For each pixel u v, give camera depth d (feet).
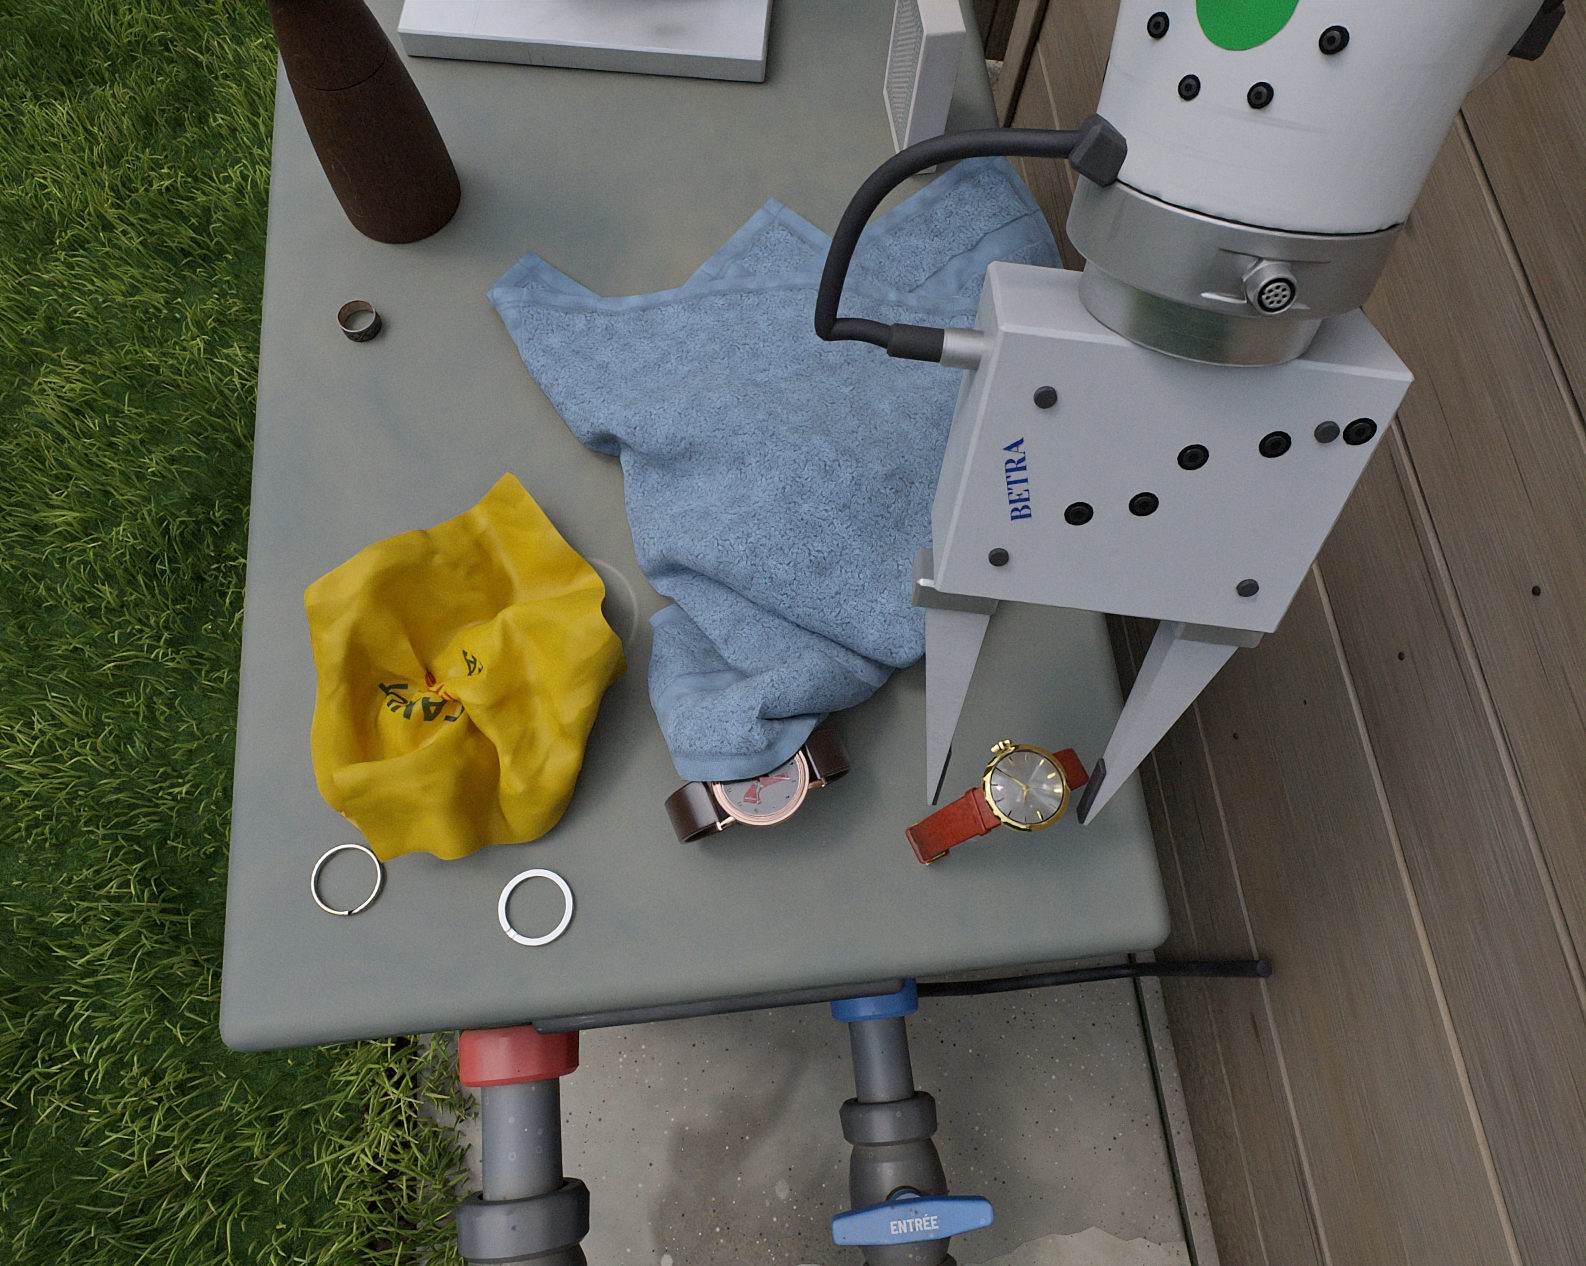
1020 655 1.579
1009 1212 3.442
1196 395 0.886
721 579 1.469
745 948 1.434
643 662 1.560
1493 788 1.932
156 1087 3.538
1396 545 2.143
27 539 4.159
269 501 1.629
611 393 1.593
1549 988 1.842
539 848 1.469
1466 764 1.998
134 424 4.238
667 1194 3.433
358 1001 1.399
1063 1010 3.648
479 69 1.914
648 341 1.671
